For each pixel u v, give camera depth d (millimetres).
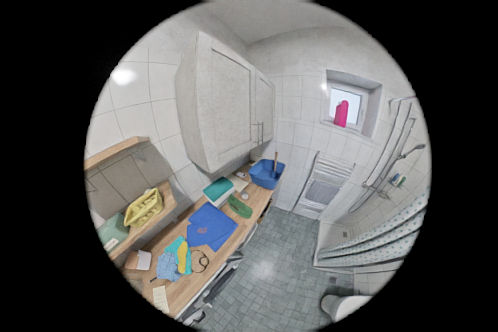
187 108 231
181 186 480
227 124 355
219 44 98
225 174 929
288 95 630
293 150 912
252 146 593
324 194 803
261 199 698
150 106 155
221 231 421
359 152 466
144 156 207
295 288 306
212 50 105
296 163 964
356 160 515
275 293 290
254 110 482
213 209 529
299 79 478
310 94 517
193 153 378
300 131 769
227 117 339
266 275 515
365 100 273
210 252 293
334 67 238
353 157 529
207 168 342
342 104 394
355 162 529
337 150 622
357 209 635
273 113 752
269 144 1035
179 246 238
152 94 133
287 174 1102
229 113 339
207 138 283
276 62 454
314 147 763
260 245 919
